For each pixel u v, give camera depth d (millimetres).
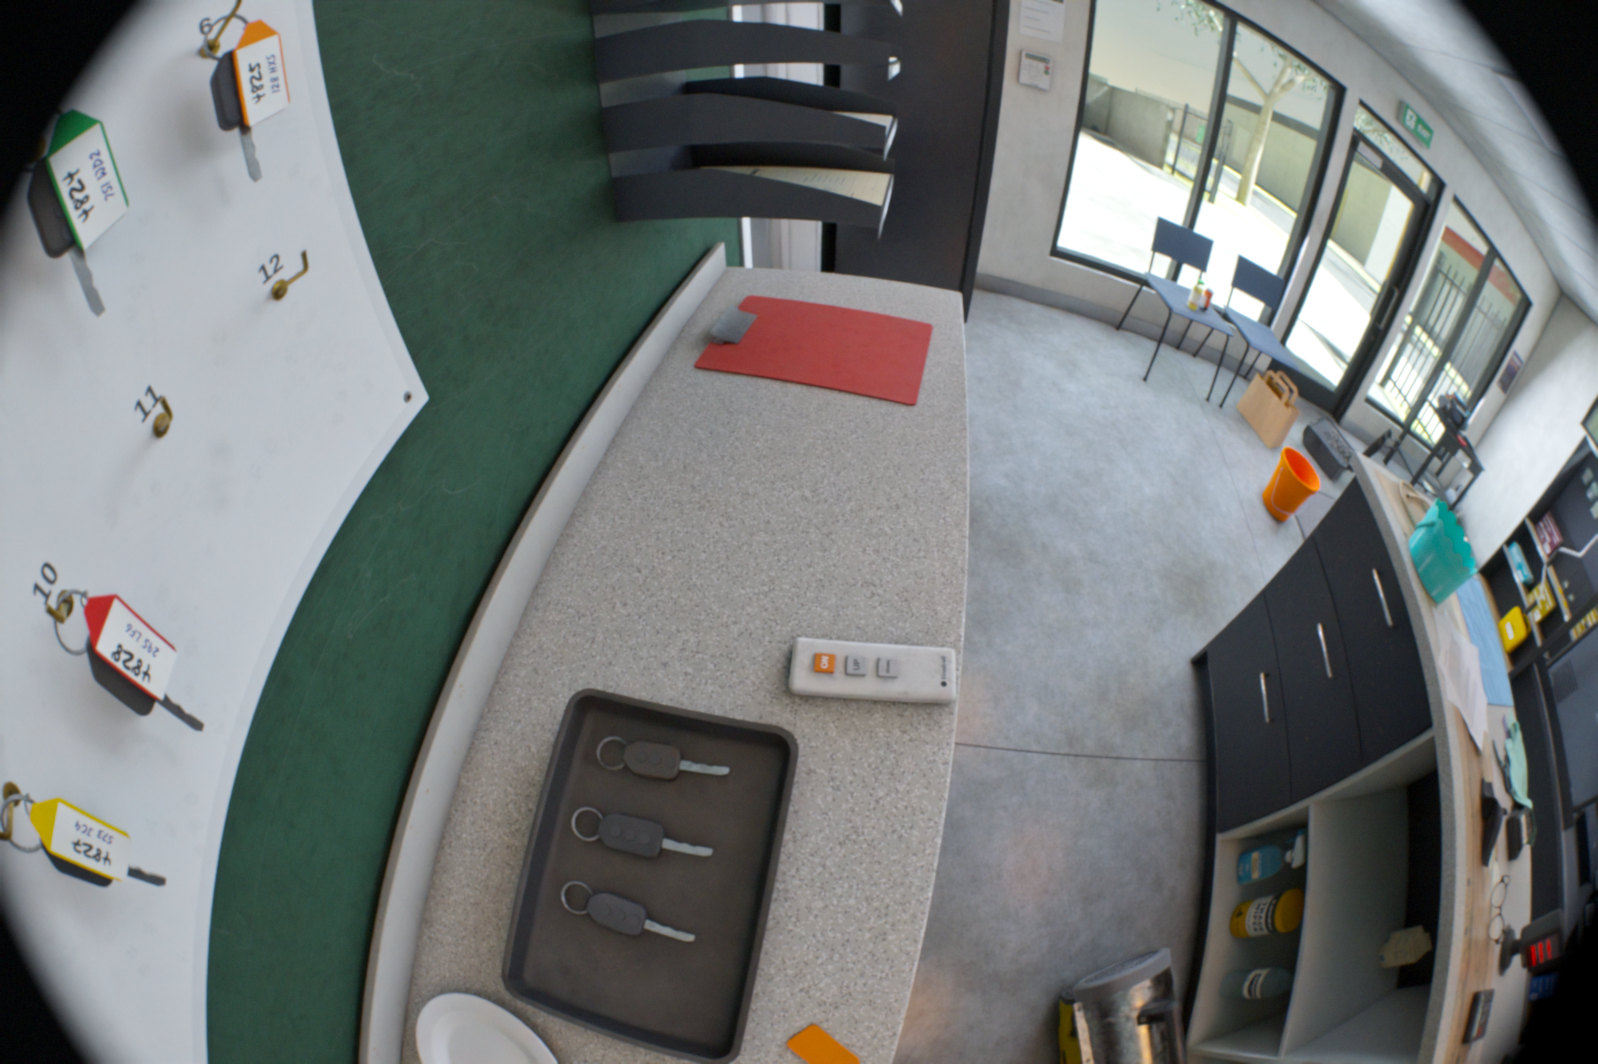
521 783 444
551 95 355
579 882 387
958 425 702
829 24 1281
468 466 448
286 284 167
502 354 457
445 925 351
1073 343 2427
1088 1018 726
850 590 563
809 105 614
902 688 484
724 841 421
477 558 487
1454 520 433
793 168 691
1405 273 1193
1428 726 385
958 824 1236
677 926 376
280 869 205
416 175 256
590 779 447
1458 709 332
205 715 156
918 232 1942
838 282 926
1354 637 675
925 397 733
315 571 275
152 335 86
